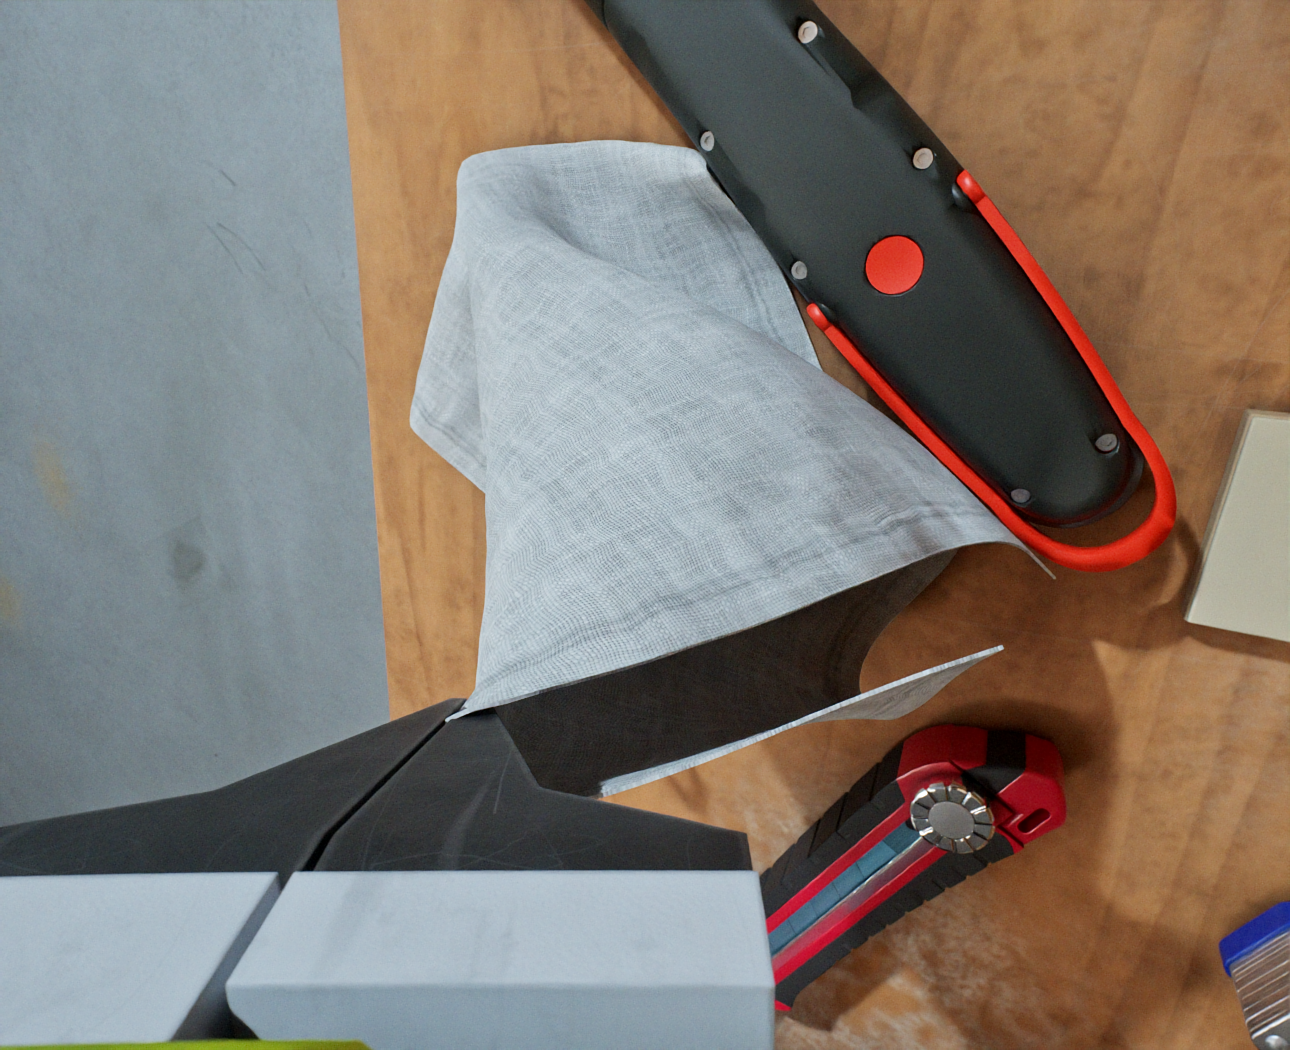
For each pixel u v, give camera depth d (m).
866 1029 0.313
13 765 2.141
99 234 1.444
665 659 0.209
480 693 0.127
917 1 0.205
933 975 0.293
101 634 1.818
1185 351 0.206
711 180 0.218
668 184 0.231
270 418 1.427
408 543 0.325
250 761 1.758
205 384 1.461
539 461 0.177
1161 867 0.250
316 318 1.321
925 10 0.205
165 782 1.905
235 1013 0.060
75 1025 0.057
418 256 0.282
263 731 1.709
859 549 0.156
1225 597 0.212
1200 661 0.228
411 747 0.105
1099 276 0.208
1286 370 0.200
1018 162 0.207
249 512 1.521
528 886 0.067
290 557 1.517
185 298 1.415
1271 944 0.230
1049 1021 0.281
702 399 0.179
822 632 0.246
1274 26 0.182
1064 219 0.207
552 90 0.247
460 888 0.067
